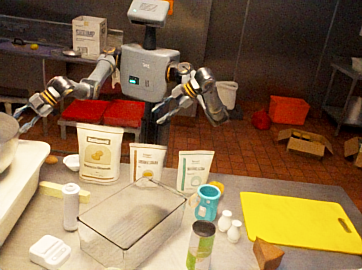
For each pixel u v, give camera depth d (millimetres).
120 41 3749
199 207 1226
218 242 1159
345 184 3435
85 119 3468
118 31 3745
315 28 4608
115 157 1336
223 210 1326
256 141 4123
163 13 1568
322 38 4667
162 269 1022
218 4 4472
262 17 4545
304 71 4870
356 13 4524
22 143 1252
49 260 963
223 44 4700
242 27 4601
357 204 3123
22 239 1059
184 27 3735
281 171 3513
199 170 1343
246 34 4642
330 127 4900
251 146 3975
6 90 4051
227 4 4472
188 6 3640
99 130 1306
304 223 1295
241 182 1533
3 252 1004
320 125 4923
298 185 1572
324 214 1366
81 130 1308
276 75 4895
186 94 1201
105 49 1774
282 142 4194
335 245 1202
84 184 1366
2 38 3709
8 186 1014
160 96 1733
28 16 3682
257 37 4659
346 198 1522
